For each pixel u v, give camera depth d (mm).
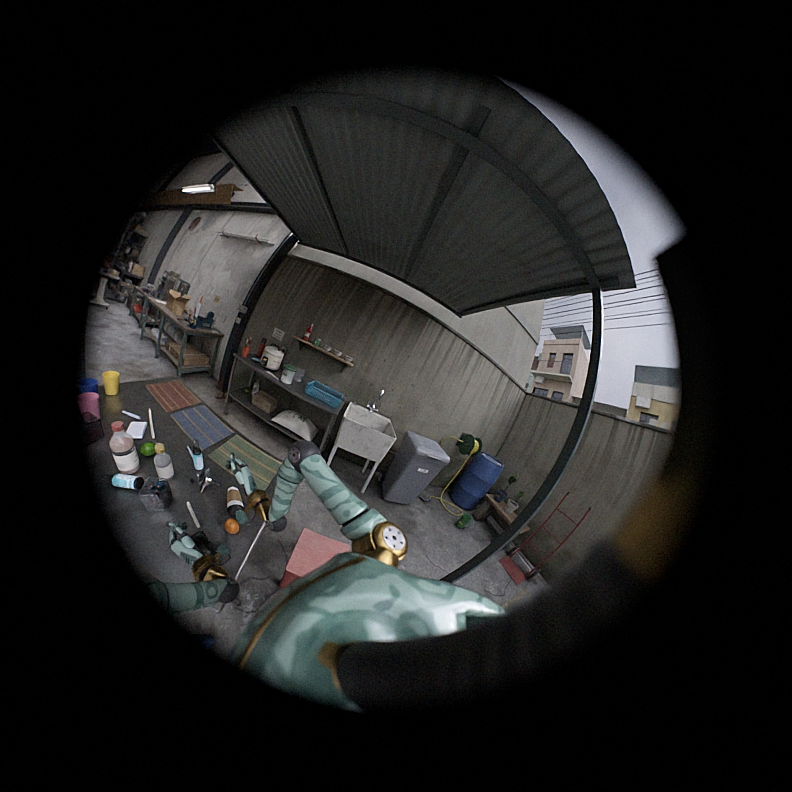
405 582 88
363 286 1760
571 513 837
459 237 724
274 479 492
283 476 231
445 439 2321
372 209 695
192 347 1055
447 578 397
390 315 1894
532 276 657
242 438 536
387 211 687
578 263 315
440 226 693
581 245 218
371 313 1845
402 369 2033
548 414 1931
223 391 1401
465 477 2193
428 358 2074
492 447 2579
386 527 198
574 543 564
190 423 305
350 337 1847
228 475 322
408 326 1959
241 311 1258
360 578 82
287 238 1209
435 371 2119
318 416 1915
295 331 1681
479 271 987
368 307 1825
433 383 2140
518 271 710
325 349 1685
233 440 477
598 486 704
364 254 1537
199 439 305
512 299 1011
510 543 1237
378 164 284
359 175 368
